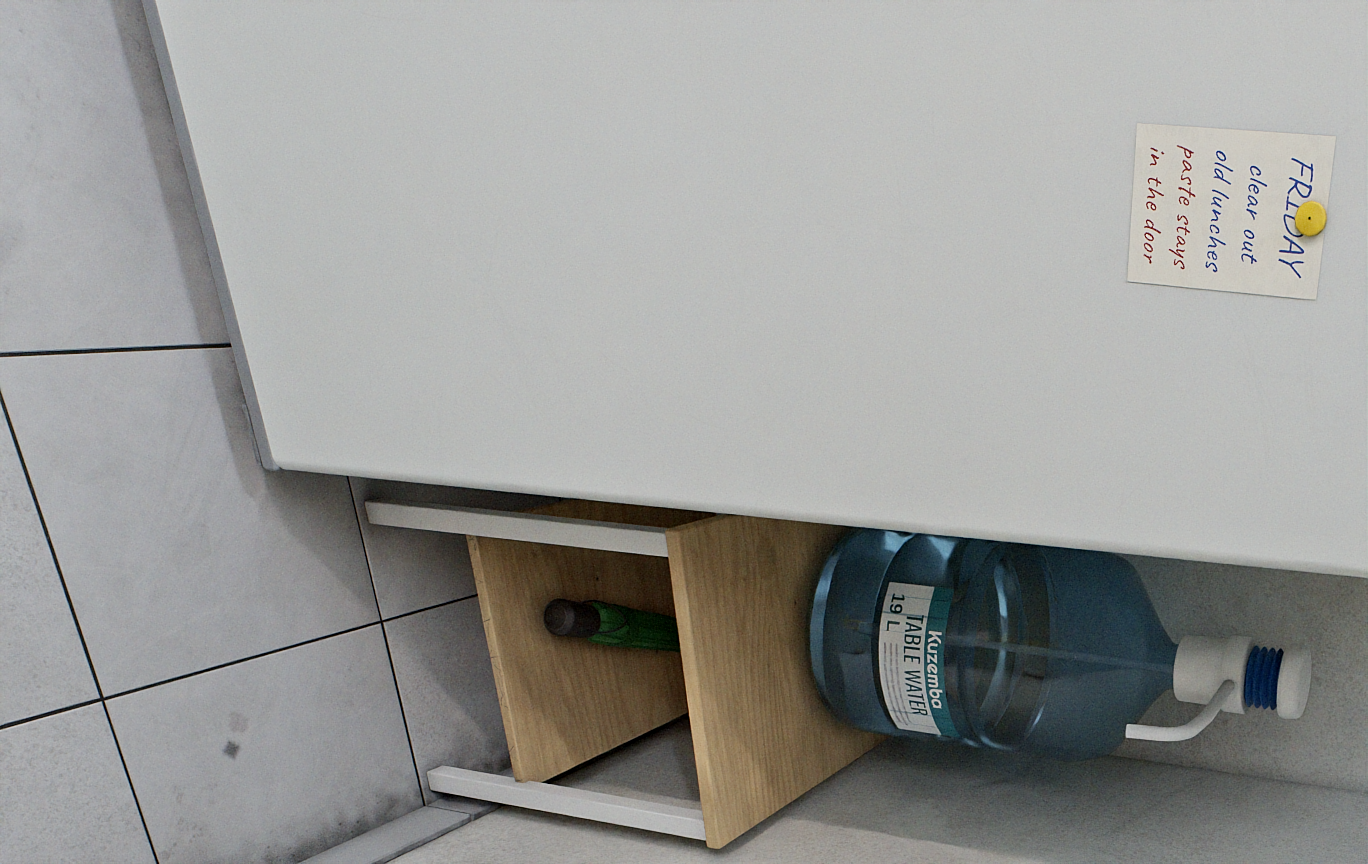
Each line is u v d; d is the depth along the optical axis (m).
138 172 1.090
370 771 1.402
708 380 1.004
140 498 1.130
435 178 1.010
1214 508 0.917
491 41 0.950
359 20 0.977
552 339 1.034
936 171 0.885
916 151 0.884
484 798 1.461
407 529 1.402
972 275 0.906
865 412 0.973
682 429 1.029
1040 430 0.935
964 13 0.839
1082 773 1.672
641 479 1.060
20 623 1.054
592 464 1.069
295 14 0.992
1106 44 0.820
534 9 0.930
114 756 1.142
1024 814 1.540
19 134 1.004
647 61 0.919
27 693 1.067
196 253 1.145
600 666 1.546
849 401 0.974
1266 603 1.586
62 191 1.038
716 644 1.314
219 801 1.241
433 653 1.461
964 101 0.861
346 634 1.349
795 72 0.889
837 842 1.448
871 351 0.952
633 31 0.913
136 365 1.111
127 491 1.119
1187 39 0.804
